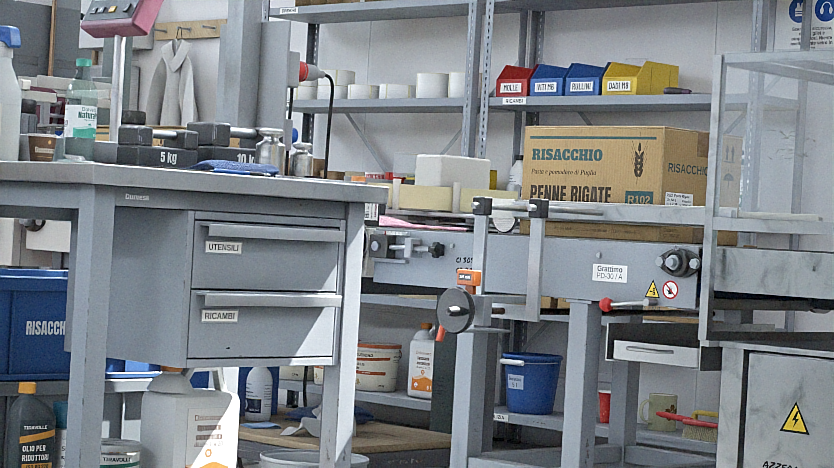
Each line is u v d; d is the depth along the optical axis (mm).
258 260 3519
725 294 3934
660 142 3971
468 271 3849
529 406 6660
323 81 7476
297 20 7746
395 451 4632
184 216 3400
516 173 6767
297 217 3586
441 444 4746
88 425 3248
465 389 4121
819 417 3497
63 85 6005
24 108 5524
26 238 5335
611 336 3854
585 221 4093
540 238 3878
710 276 3634
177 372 3742
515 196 5151
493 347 4845
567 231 4141
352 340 3699
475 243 4006
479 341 4127
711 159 3639
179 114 8429
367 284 4516
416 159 5175
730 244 4158
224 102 5940
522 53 7014
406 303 7015
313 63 7853
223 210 3460
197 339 3420
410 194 5071
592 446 3918
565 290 3929
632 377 4531
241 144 3930
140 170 3263
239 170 3474
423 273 4223
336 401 3681
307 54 7841
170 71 8400
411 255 4205
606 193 4068
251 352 3516
